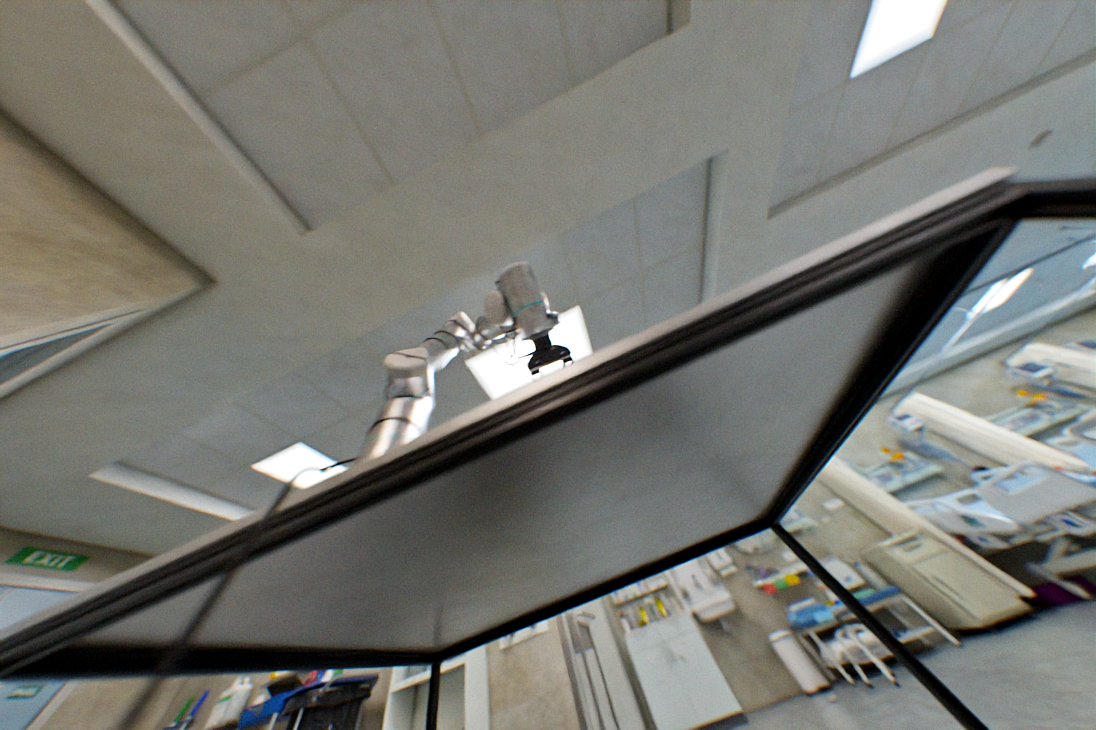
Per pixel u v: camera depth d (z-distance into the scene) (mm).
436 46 1159
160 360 1518
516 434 339
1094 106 1953
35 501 1866
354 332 1680
